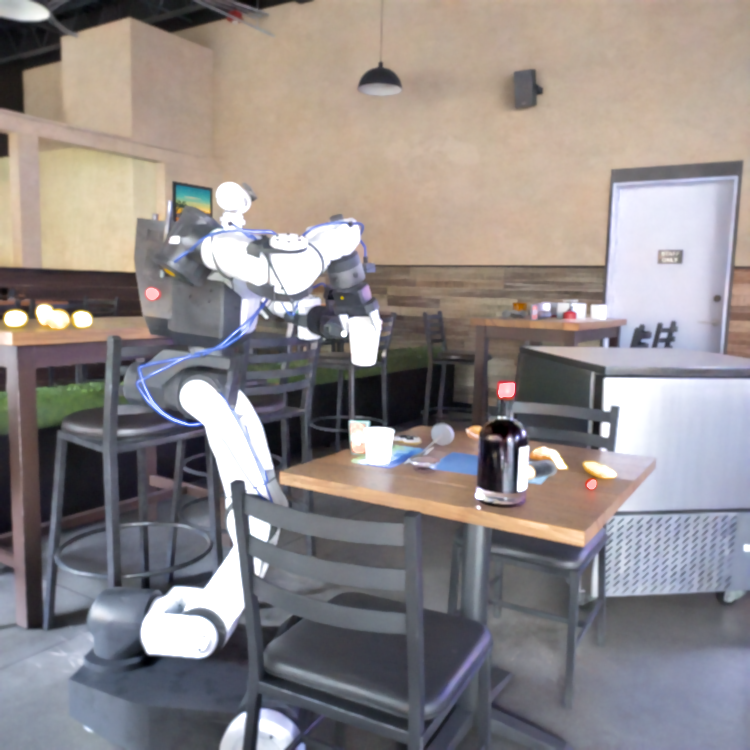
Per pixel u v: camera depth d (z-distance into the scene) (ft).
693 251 19.406
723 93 18.339
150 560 10.206
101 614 6.303
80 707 6.079
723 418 8.322
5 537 8.761
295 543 11.028
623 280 20.495
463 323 22.973
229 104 27.755
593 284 20.564
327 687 4.549
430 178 23.211
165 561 10.183
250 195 5.861
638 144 19.589
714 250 19.118
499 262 22.149
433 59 22.772
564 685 7.231
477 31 21.870
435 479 5.688
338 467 5.988
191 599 6.701
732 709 6.885
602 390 8.093
